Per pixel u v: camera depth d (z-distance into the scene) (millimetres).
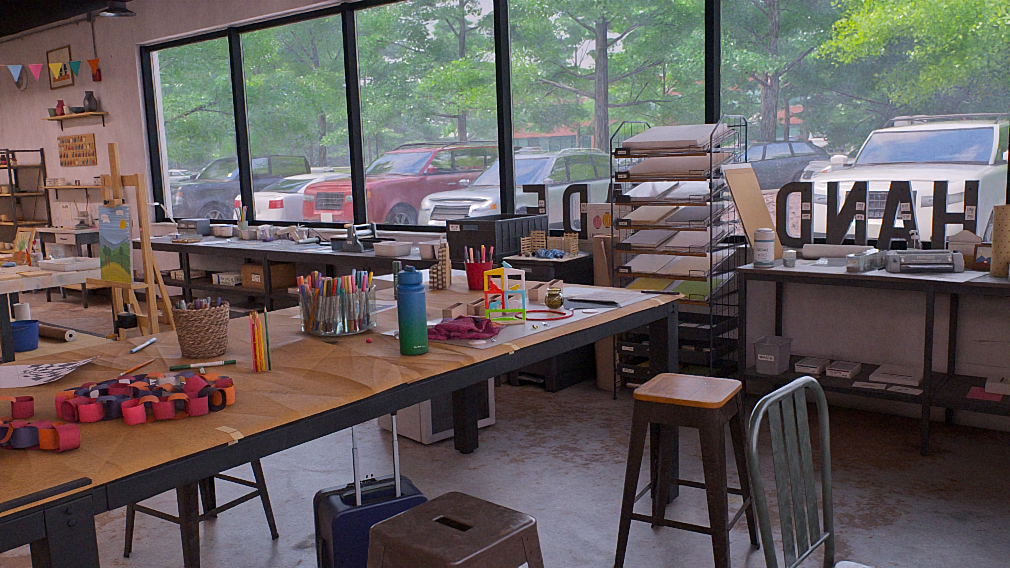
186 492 3073
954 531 3249
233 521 3580
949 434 4328
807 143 24739
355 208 7277
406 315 2528
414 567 1936
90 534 1626
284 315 3301
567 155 15377
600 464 4089
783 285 4964
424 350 2559
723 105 46836
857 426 4504
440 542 1952
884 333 4646
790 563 1656
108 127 9610
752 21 32097
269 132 23998
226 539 3409
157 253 9317
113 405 1995
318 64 43430
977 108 27754
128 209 5376
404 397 2298
